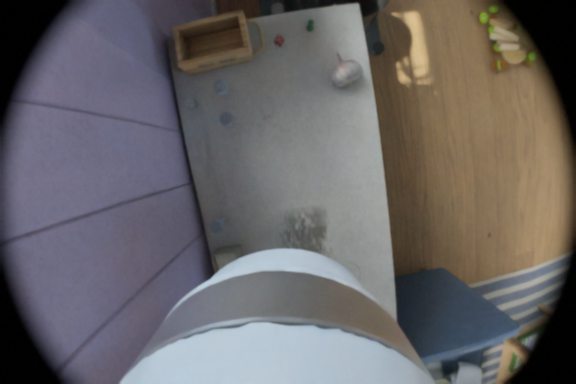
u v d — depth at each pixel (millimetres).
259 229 547
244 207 540
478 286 1314
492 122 1183
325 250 555
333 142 518
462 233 1273
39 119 193
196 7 780
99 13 284
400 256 1293
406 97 1170
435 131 1193
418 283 1115
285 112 509
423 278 1147
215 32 477
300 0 970
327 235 549
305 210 541
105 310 241
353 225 546
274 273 60
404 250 1288
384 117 1185
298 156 523
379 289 569
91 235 243
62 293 193
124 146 323
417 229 1270
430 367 870
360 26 482
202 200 538
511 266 1306
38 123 192
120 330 255
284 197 536
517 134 1191
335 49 490
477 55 1132
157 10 473
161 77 464
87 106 259
